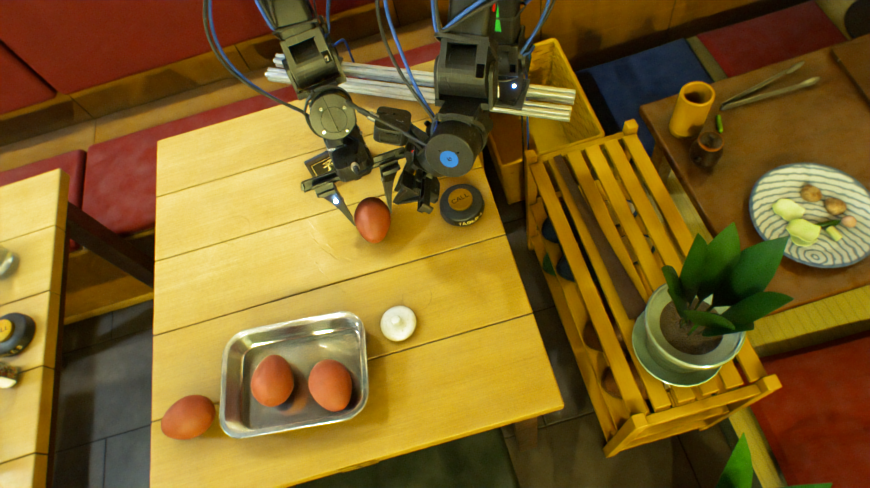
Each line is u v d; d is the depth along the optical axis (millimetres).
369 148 1009
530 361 787
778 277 1157
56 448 1568
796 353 1358
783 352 1374
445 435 757
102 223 1355
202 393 837
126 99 1563
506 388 774
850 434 1247
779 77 1389
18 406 872
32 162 1542
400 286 871
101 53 1368
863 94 1321
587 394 1424
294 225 955
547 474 1352
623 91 1787
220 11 1351
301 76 769
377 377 809
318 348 843
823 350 1346
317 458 768
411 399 787
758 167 1282
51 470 902
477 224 903
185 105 1557
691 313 783
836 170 1219
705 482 1295
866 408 1267
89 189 1413
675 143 1344
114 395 1617
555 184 1686
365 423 781
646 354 1004
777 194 1233
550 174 1616
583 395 1425
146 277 1374
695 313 777
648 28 1833
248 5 1356
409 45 1536
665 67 1807
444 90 680
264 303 895
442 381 792
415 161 762
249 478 769
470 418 763
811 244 1164
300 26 750
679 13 1810
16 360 912
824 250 1159
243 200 996
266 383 768
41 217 1048
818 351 1347
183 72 1533
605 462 1345
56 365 983
